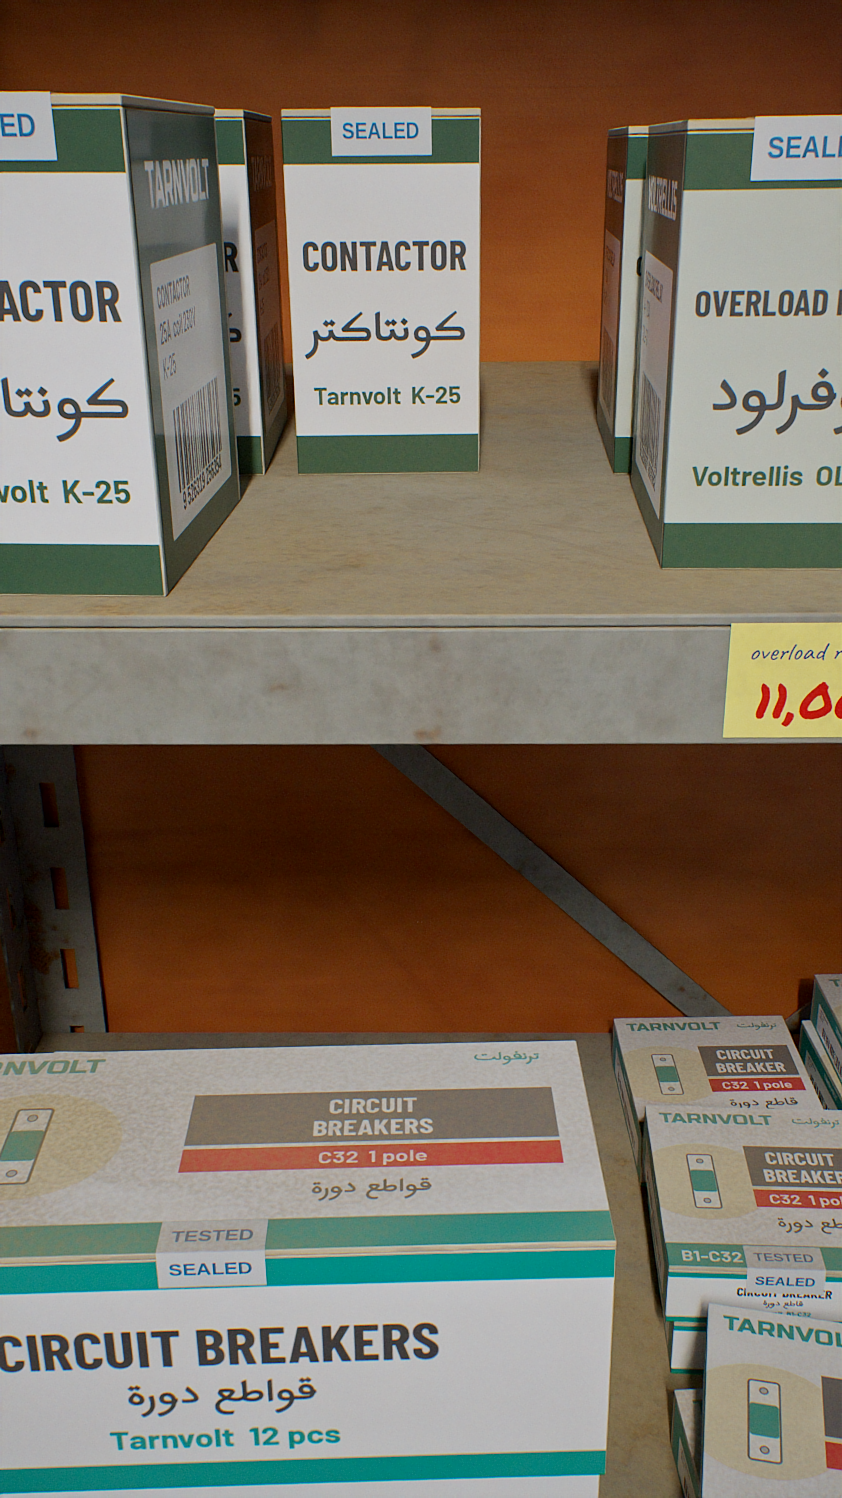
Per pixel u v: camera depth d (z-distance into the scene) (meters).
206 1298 0.396
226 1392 0.409
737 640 0.299
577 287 0.651
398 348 0.414
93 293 0.287
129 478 0.302
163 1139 0.434
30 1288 0.392
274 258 0.474
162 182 0.306
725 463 0.319
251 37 0.614
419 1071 0.465
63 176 0.279
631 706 0.306
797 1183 0.592
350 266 0.405
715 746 0.736
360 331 0.412
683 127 0.299
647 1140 0.629
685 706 0.306
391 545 0.352
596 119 0.624
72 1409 0.410
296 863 0.766
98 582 0.311
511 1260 0.394
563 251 0.645
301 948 0.786
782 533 0.324
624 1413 0.554
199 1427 0.414
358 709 0.307
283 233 0.644
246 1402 0.411
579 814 0.752
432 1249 0.391
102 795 0.752
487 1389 0.412
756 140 0.293
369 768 0.744
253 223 0.409
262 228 0.435
